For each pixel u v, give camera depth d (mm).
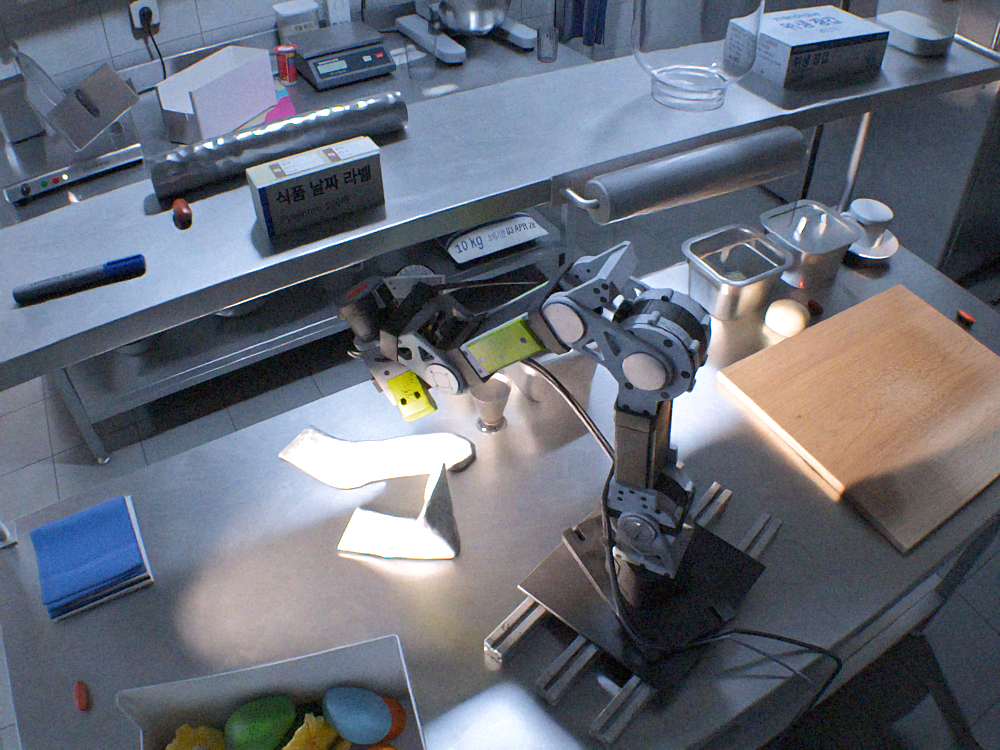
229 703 763
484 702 866
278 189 704
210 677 717
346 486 1097
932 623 1839
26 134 1875
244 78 1934
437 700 868
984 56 1176
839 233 1411
